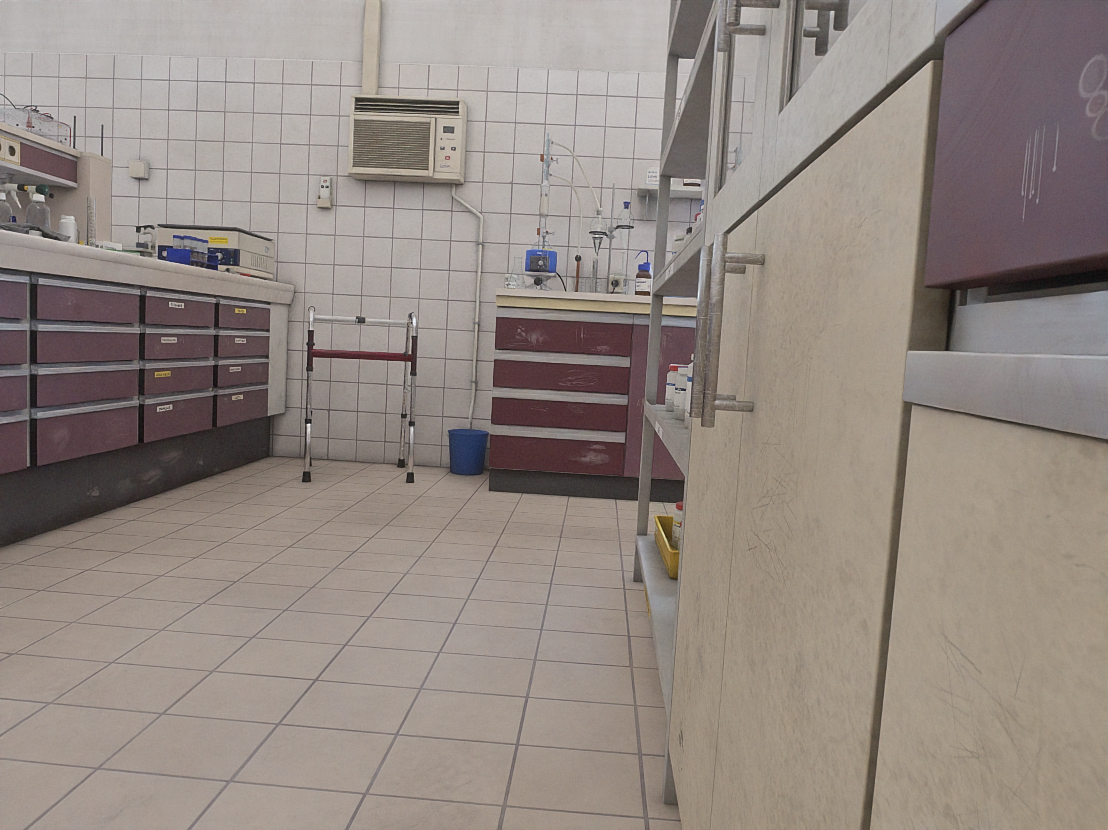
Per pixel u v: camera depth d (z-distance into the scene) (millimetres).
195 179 4194
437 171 3992
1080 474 226
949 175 326
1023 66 271
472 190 4119
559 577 2380
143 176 4158
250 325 3755
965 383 293
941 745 302
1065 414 228
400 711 1477
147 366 2906
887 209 398
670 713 1209
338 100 4118
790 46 669
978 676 277
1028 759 243
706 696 873
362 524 2896
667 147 2037
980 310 326
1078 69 238
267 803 1164
